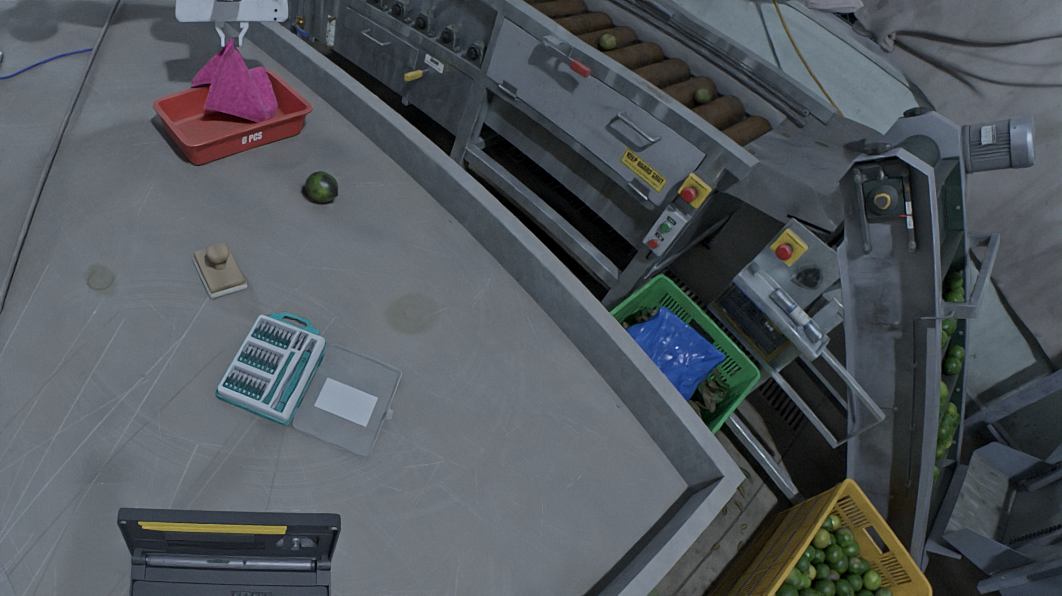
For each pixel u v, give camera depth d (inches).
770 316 44.10
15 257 34.14
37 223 36.41
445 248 35.38
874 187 33.50
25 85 44.89
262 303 33.12
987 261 32.66
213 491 27.98
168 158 39.29
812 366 61.41
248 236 35.58
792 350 46.73
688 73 62.41
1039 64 35.83
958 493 43.06
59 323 32.53
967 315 30.34
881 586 44.38
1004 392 56.56
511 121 65.92
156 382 30.71
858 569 43.72
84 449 28.94
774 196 42.03
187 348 31.69
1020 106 39.93
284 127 38.99
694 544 54.41
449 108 71.40
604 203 60.60
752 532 54.80
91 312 32.87
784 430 60.91
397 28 70.06
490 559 26.39
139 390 30.49
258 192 37.51
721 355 49.18
